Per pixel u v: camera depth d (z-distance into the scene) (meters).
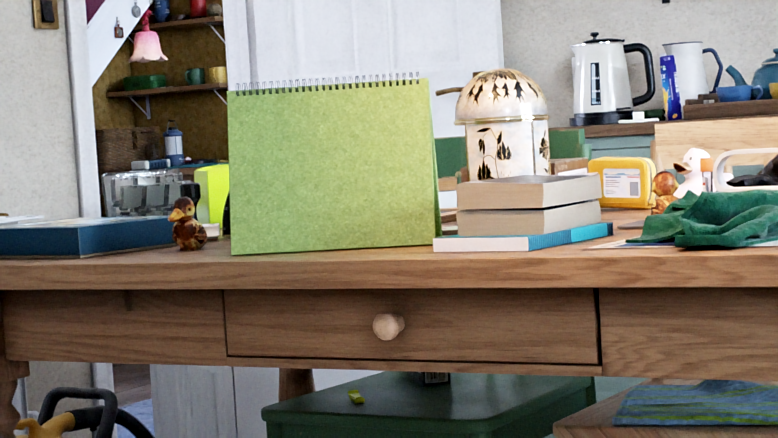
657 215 1.737
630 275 1.555
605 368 1.645
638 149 3.711
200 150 7.175
